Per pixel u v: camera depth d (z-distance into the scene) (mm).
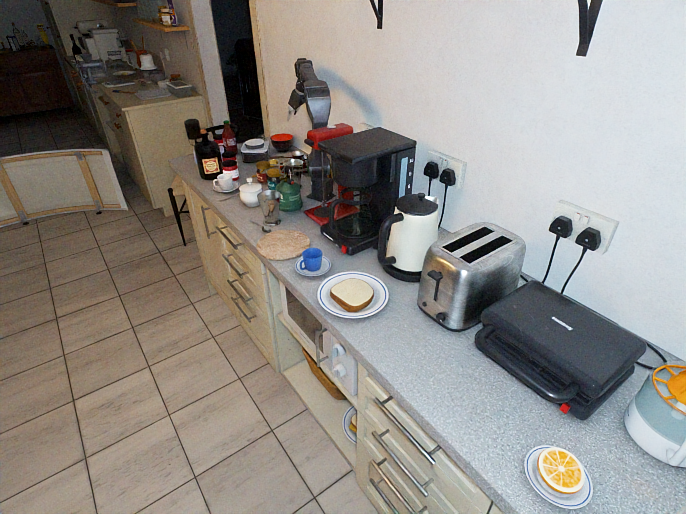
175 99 3022
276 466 1679
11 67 5368
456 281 968
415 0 1247
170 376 2061
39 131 5313
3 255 2971
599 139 958
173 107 3049
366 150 1196
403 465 1022
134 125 2952
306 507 1550
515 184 1180
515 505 711
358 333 1053
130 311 2461
